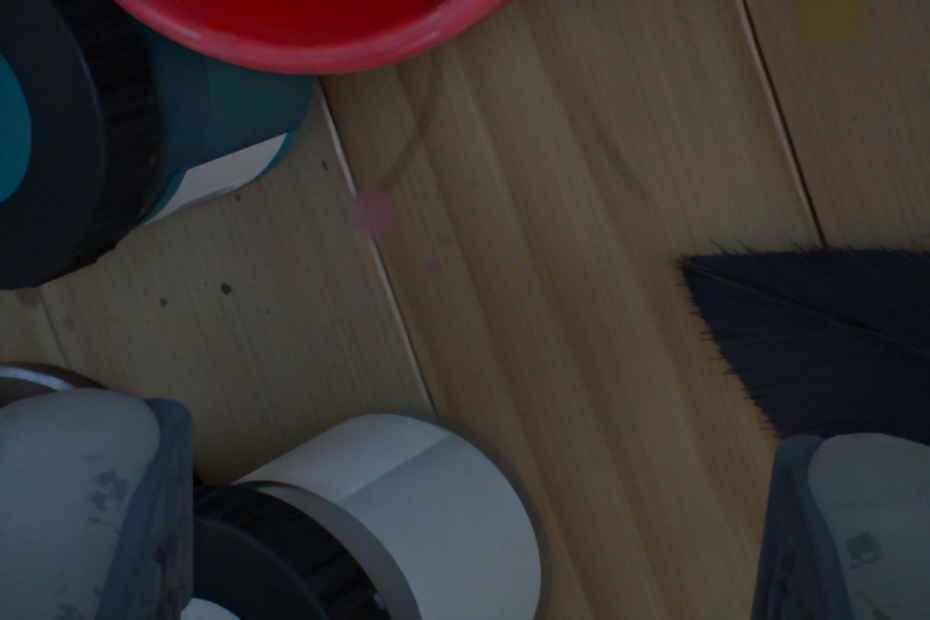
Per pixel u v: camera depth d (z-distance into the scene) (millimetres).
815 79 379
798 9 378
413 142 427
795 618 138
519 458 433
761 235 393
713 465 410
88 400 145
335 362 451
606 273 412
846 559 137
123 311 478
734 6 384
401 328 440
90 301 483
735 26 385
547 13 404
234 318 462
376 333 444
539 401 427
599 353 417
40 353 495
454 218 426
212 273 462
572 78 405
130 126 380
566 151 409
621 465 421
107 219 385
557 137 409
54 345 492
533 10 405
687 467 413
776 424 399
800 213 387
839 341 387
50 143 382
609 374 417
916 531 139
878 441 147
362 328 445
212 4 325
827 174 383
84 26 376
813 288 387
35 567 130
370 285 441
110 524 135
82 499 136
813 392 393
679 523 417
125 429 142
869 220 381
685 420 411
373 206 435
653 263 406
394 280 438
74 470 138
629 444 419
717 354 404
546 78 407
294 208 446
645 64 396
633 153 402
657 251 405
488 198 421
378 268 439
